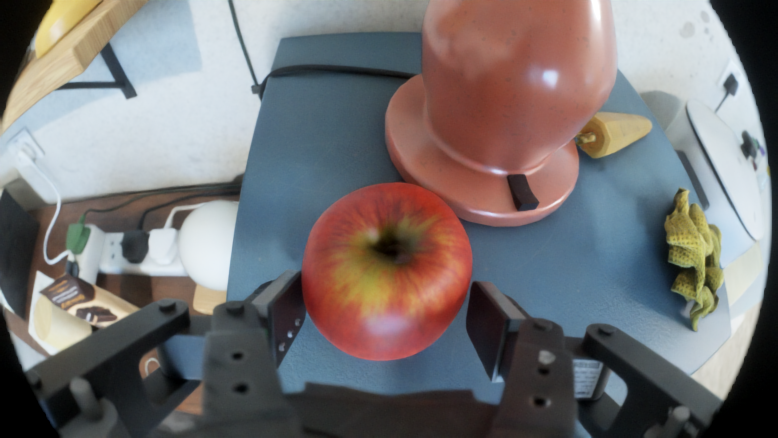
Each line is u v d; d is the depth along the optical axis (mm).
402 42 253
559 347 60
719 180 184
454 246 97
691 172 221
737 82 217
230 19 247
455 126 141
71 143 329
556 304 143
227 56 286
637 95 250
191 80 302
